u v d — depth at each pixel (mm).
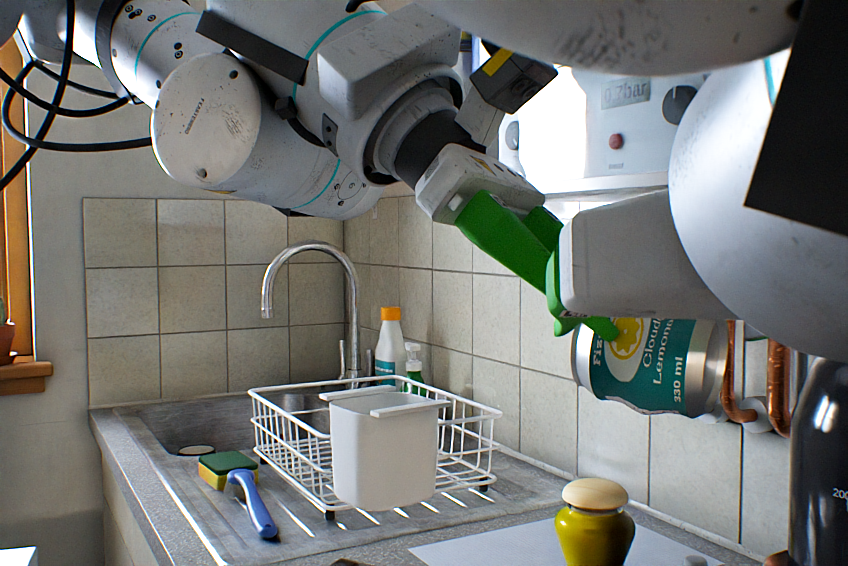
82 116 761
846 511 446
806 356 730
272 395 1860
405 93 524
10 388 1650
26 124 1683
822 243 164
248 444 1830
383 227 1783
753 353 924
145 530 1090
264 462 1315
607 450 1151
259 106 572
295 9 547
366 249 1868
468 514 1068
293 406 1871
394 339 1559
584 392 1191
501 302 1378
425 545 969
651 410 452
